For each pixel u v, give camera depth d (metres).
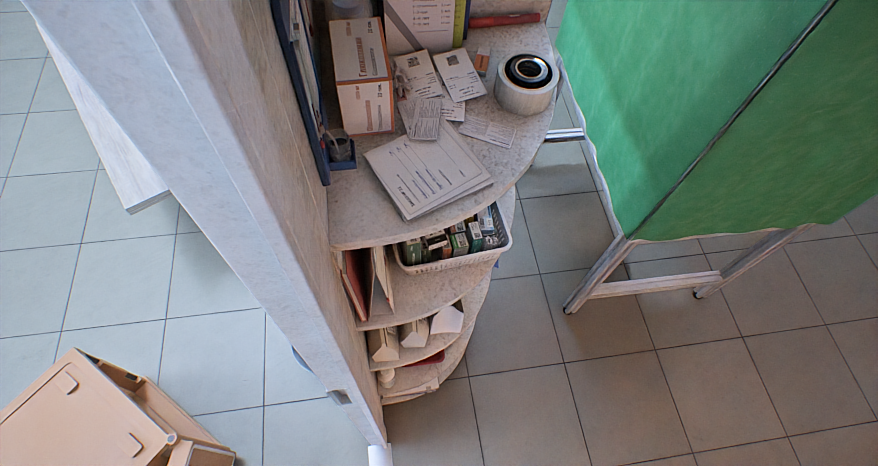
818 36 0.790
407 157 0.700
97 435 1.339
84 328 1.931
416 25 0.774
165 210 2.208
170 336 1.932
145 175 1.680
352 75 0.642
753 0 0.874
